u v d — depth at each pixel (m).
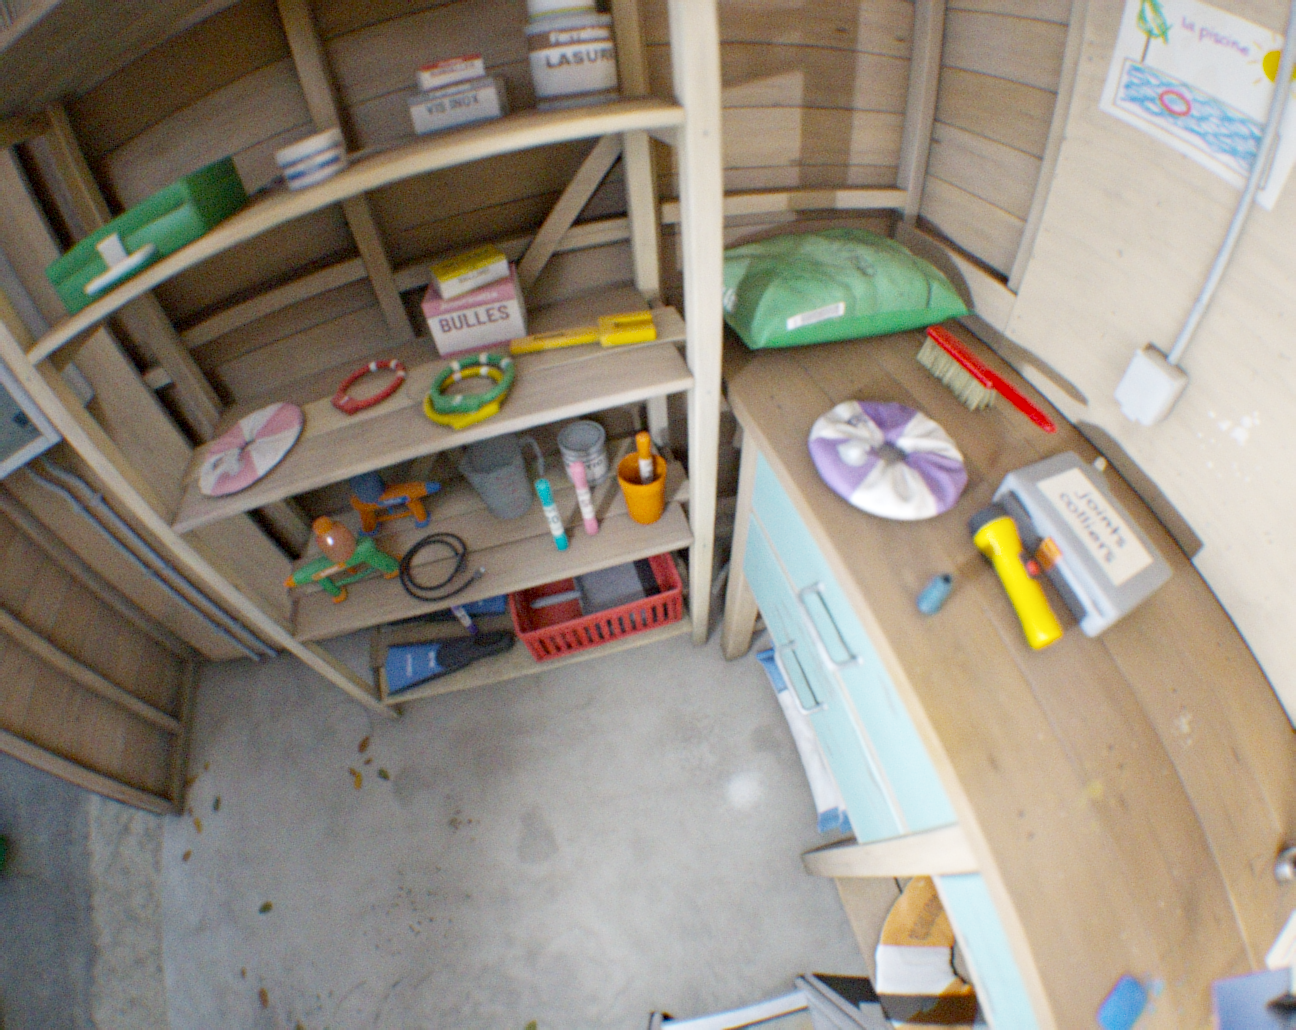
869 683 0.537
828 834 1.021
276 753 1.230
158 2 0.243
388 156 0.441
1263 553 0.331
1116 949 0.219
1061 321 0.600
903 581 0.505
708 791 1.130
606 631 1.227
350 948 0.878
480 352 0.798
